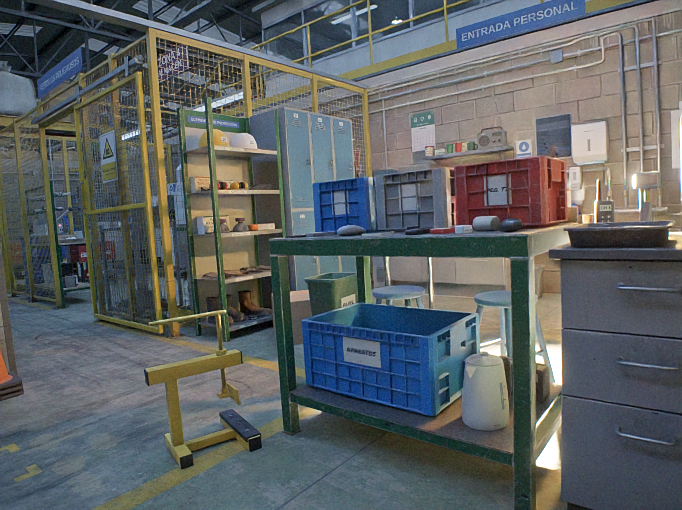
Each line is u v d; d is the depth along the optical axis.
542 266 4.206
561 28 4.129
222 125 3.776
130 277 3.962
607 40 3.908
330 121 4.165
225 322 3.339
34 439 1.881
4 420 2.087
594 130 3.944
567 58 4.134
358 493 1.414
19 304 5.711
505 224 1.282
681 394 1.004
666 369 0.987
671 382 1.015
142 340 3.527
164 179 3.491
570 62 4.122
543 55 4.263
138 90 3.423
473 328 1.760
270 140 3.856
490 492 1.371
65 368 2.883
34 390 2.490
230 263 3.853
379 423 1.547
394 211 1.717
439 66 4.940
